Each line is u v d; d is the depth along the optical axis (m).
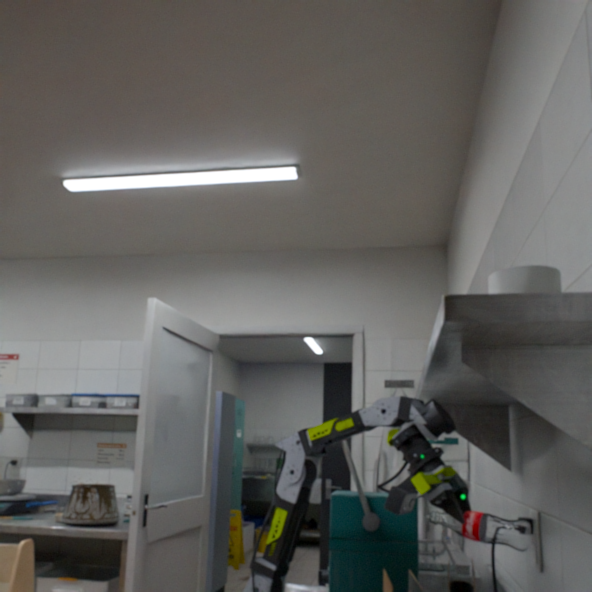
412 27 1.729
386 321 3.503
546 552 1.110
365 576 1.311
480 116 2.063
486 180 1.924
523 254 1.312
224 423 5.053
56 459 3.702
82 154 2.549
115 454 3.635
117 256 3.911
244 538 7.049
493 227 1.782
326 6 1.657
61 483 3.665
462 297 0.553
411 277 3.527
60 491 3.656
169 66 1.940
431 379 0.978
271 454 8.362
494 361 0.651
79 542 3.571
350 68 1.922
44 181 2.825
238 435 6.919
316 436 1.178
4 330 3.957
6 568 2.454
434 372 0.892
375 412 1.116
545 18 1.141
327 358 8.040
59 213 3.215
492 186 1.799
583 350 0.636
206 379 3.467
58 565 3.277
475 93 2.036
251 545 7.373
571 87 0.943
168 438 2.938
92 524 2.921
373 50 1.833
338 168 2.606
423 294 3.494
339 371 4.619
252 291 3.692
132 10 1.695
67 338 3.860
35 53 1.895
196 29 1.764
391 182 2.726
